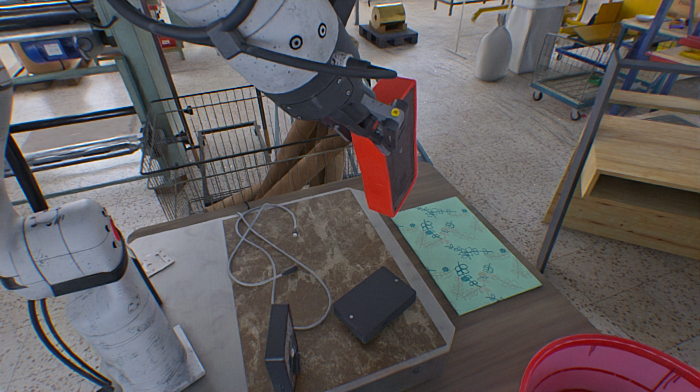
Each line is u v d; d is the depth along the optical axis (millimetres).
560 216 1768
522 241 2161
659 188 1551
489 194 2514
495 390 673
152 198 2595
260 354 618
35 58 2174
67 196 2645
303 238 831
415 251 942
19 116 3734
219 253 803
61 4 2029
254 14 182
